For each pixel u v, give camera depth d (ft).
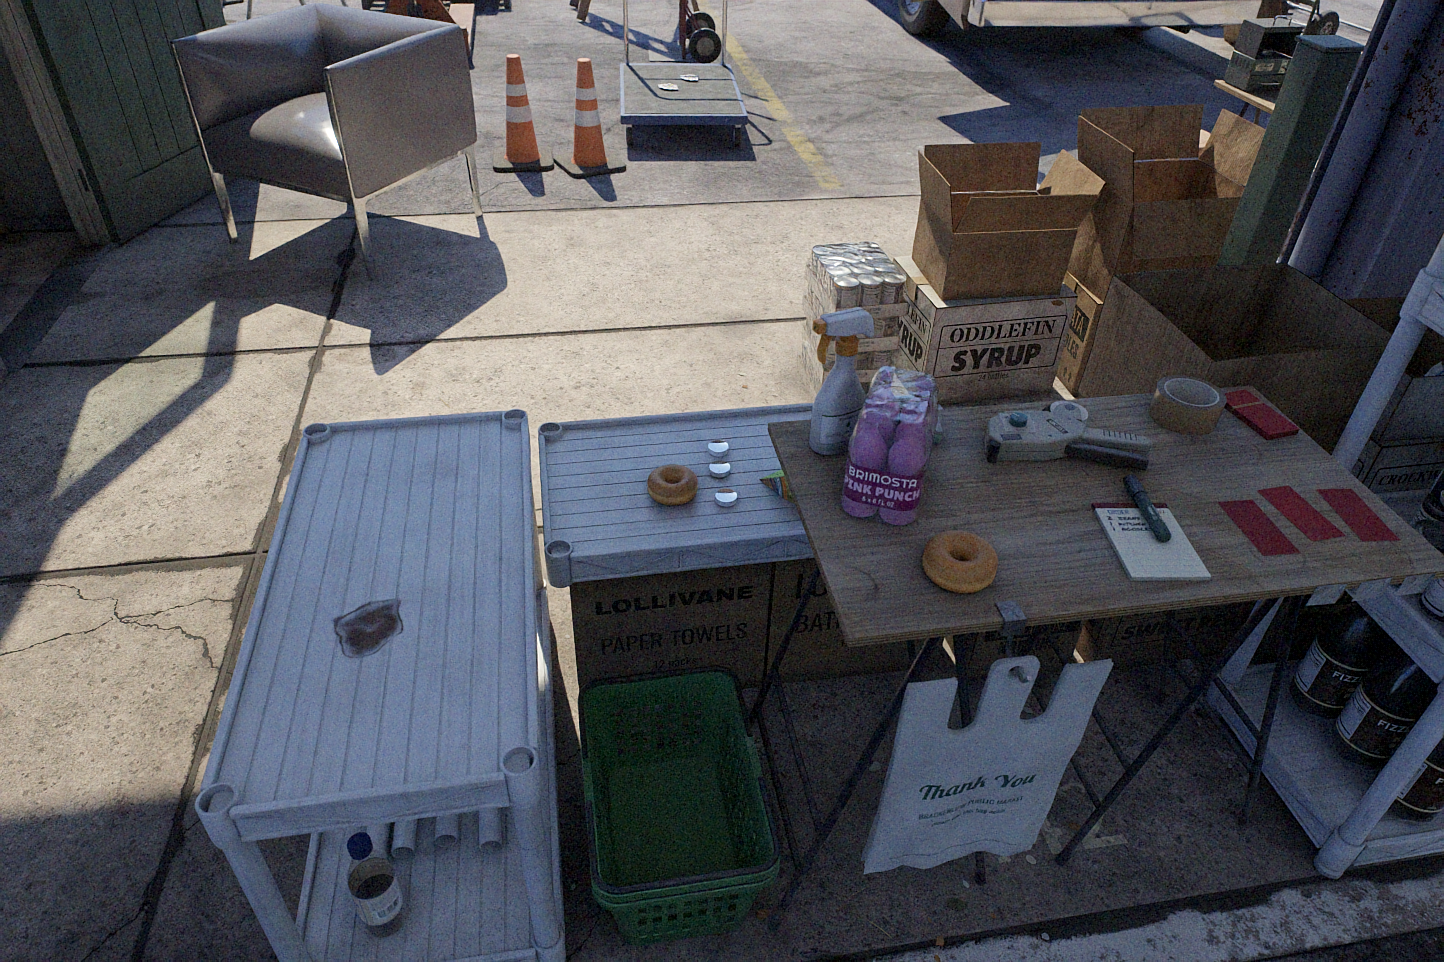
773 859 4.787
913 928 5.356
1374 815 5.309
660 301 11.166
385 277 11.440
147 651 6.773
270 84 11.403
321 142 10.707
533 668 4.446
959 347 9.225
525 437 5.889
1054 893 5.544
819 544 4.211
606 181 14.077
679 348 10.329
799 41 20.889
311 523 5.267
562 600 7.289
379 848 5.212
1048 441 4.676
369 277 11.337
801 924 5.355
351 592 4.853
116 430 8.847
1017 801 4.561
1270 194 7.987
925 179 9.016
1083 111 9.217
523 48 19.759
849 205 13.635
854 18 22.764
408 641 4.606
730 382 9.818
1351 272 7.420
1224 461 4.795
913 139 15.972
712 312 10.992
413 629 4.668
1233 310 6.526
